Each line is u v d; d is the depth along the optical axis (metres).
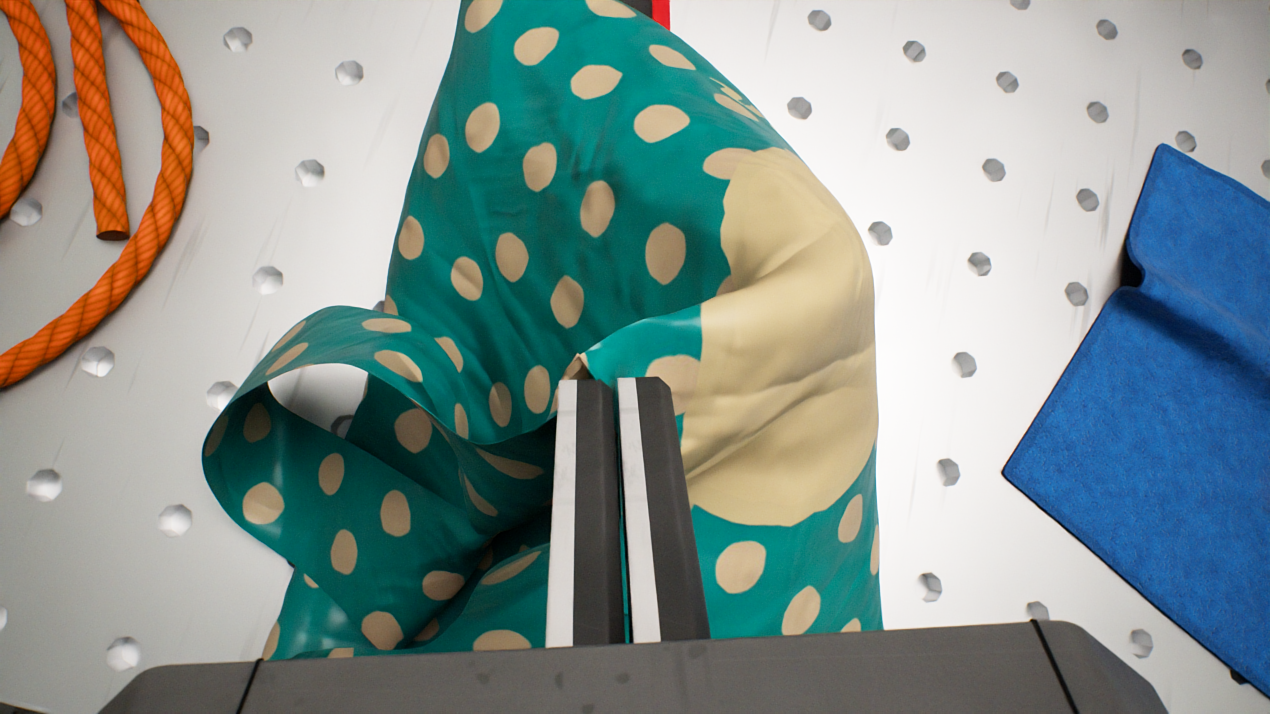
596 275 0.231
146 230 0.313
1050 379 0.366
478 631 0.215
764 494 0.219
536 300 0.254
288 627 0.284
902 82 0.389
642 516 0.105
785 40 0.385
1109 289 0.380
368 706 0.071
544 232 0.247
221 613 0.299
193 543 0.303
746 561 0.221
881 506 0.342
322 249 0.333
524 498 0.194
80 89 0.322
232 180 0.334
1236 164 0.406
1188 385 0.372
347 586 0.283
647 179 0.215
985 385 0.361
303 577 0.294
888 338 0.359
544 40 0.258
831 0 0.394
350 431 0.302
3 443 0.301
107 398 0.309
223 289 0.324
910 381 0.356
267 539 0.298
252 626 0.299
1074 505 0.351
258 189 0.335
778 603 0.230
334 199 0.339
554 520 0.105
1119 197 0.392
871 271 0.200
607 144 0.228
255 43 0.349
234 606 0.300
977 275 0.386
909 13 0.399
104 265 0.320
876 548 0.265
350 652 0.253
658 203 0.211
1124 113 0.403
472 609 0.203
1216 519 0.359
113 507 0.301
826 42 0.388
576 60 0.249
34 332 0.311
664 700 0.072
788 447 0.216
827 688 0.072
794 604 0.234
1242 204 0.398
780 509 0.222
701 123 0.223
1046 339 0.370
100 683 0.288
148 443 0.308
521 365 0.262
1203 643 0.346
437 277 0.283
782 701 0.071
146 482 0.305
